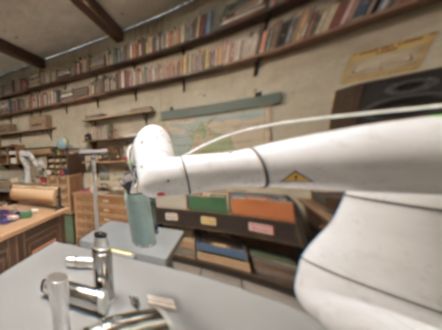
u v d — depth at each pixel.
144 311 0.874
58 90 4.271
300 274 0.764
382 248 0.691
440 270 0.674
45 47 4.087
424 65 2.607
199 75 3.116
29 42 3.875
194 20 3.036
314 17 2.637
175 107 3.351
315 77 2.760
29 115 4.795
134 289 1.159
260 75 2.906
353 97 2.514
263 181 0.589
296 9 2.831
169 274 1.281
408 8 2.562
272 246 2.950
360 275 0.700
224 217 2.749
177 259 3.085
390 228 0.689
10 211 1.984
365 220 0.703
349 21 2.573
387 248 0.689
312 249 0.749
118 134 3.709
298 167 0.559
